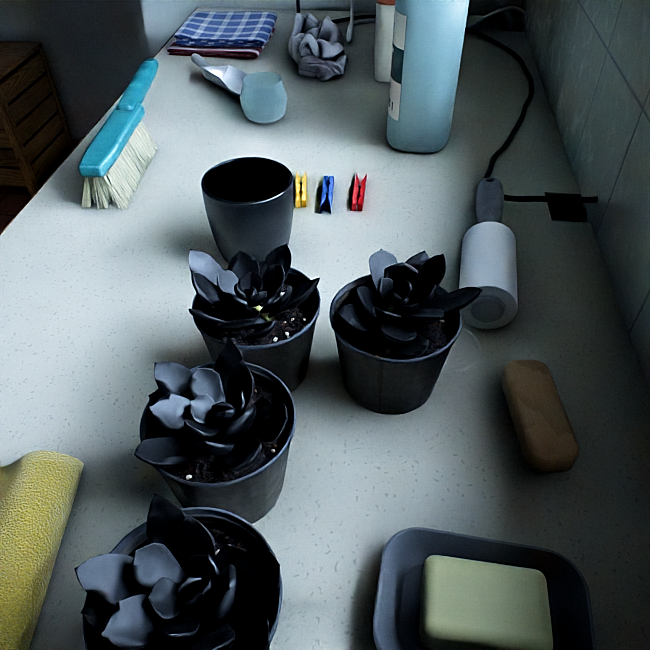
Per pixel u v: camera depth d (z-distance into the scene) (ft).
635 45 1.943
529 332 1.827
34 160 7.759
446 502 1.418
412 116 2.503
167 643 0.959
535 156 2.606
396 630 1.193
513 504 1.414
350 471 1.480
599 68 2.277
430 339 1.522
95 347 1.792
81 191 2.422
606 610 1.240
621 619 1.227
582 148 2.406
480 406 1.623
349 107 2.969
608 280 2.001
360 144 2.693
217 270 1.587
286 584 1.282
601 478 1.462
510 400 1.531
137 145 2.513
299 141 2.717
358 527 1.374
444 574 1.171
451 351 1.771
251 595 0.992
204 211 2.312
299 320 1.575
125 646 0.910
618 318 1.869
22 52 7.400
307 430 1.570
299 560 1.319
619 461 1.497
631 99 1.941
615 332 1.824
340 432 1.565
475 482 1.456
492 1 3.910
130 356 1.764
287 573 1.299
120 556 1.023
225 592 0.938
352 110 2.945
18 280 2.019
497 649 1.097
